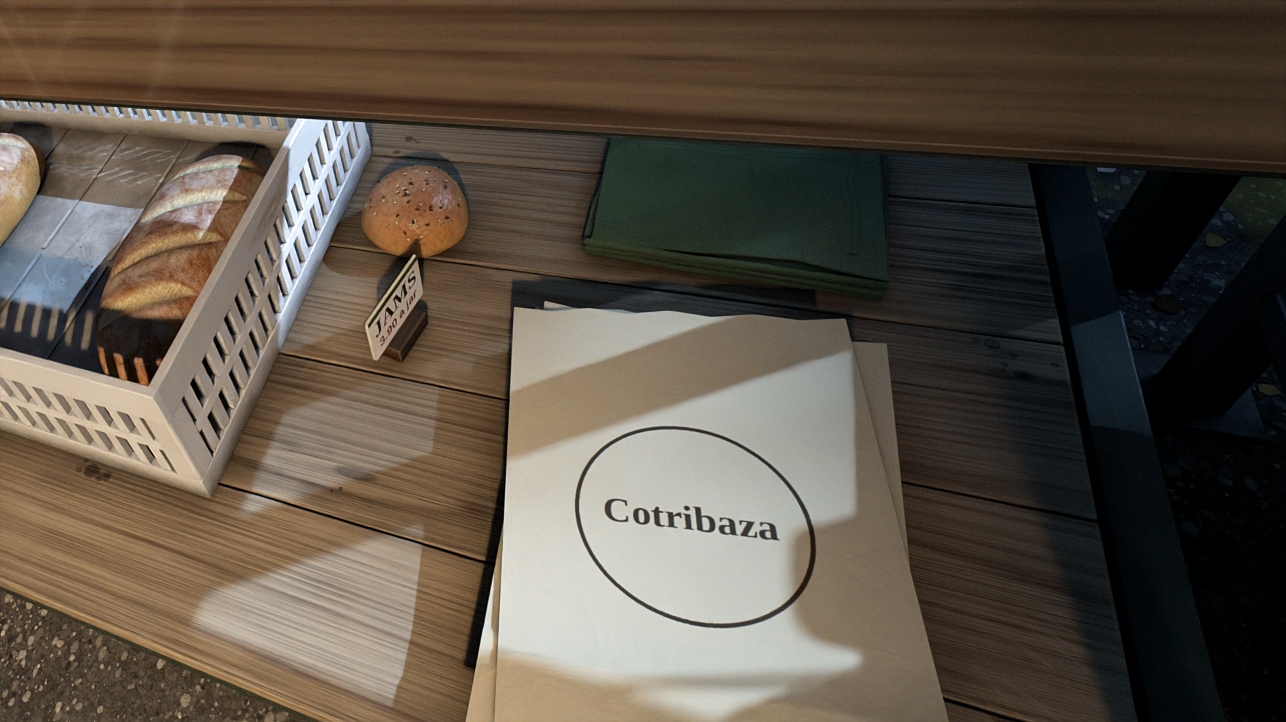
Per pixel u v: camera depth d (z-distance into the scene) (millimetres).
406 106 92
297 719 758
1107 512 495
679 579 475
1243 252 803
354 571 574
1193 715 427
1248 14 57
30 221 924
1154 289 803
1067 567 466
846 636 435
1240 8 57
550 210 739
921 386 553
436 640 531
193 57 100
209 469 627
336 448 641
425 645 530
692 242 656
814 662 432
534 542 510
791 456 502
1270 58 58
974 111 68
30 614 897
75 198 930
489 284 704
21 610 903
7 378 636
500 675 467
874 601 442
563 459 539
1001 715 435
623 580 482
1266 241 633
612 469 526
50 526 664
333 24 88
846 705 417
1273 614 623
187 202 764
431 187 730
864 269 601
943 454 522
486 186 780
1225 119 62
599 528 505
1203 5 57
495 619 492
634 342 581
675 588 472
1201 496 684
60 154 995
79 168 966
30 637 880
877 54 68
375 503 603
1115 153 66
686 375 555
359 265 758
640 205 694
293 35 92
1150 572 470
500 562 512
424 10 83
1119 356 549
